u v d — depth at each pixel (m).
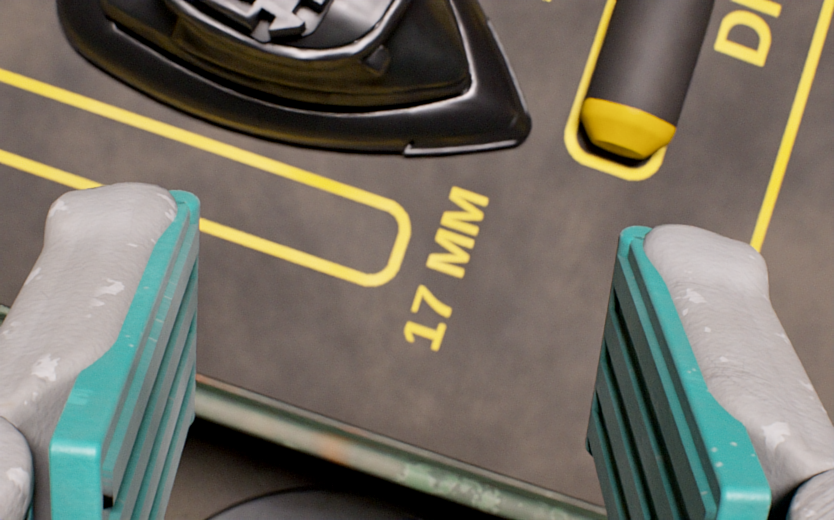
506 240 0.453
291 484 1.279
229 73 0.421
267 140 0.451
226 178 0.450
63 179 0.447
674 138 0.458
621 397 0.136
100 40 0.433
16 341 0.111
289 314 0.449
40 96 0.448
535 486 0.452
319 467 1.281
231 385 0.449
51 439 0.099
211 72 0.425
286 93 0.423
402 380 0.450
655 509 0.120
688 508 0.107
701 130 0.458
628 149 0.437
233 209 0.450
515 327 0.452
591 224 0.455
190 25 0.406
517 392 0.451
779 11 0.461
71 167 0.448
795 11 0.462
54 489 0.100
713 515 0.102
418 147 0.445
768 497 0.101
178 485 1.274
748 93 0.460
